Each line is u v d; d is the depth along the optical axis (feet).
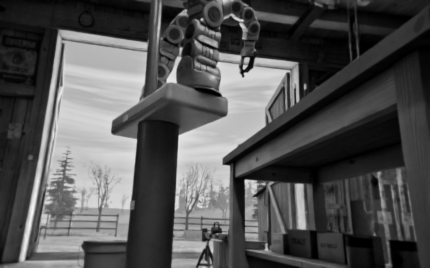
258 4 17.128
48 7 17.063
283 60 19.020
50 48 16.638
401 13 18.472
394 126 4.120
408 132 2.435
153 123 4.486
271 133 4.567
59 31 17.057
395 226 16.283
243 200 6.344
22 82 16.574
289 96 20.137
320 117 3.612
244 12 5.979
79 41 17.853
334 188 18.408
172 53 5.732
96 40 17.663
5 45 16.838
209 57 4.378
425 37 2.326
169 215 4.298
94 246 7.819
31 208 15.028
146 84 4.752
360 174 5.540
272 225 23.289
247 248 12.240
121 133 5.184
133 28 17.676
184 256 18.317
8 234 14.375
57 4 17.210
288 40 18.596
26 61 16.838
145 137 4.462
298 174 6.747
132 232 4.194
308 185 6.834
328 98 3.345
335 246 4.258
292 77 19.741
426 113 2.314
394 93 2.641
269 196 24.300
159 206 4.230
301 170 6.781
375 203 16.382
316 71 20.045
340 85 3.083
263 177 6.587
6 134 15.864
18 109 16.230
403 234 16.146
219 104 4.223
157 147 4.402
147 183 4.282
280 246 5.583
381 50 2.625
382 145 4.963
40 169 15.768
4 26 16.936
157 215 4.195
